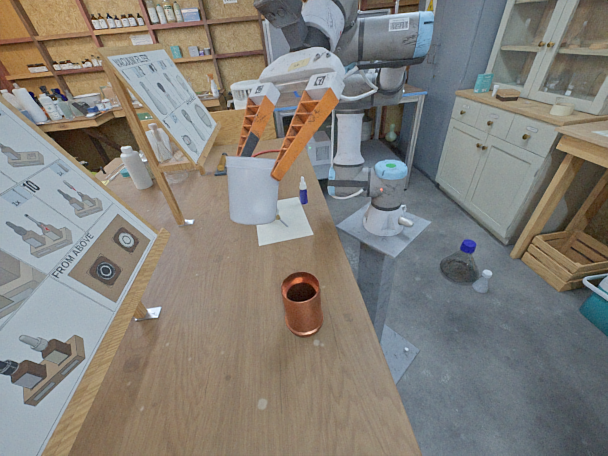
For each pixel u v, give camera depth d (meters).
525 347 1.305
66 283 0.307
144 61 0.742
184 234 0.836
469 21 1.891
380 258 0.851
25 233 0.292
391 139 3.664
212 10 2.845
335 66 0.308
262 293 0.619
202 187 1.096
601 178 1.481
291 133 0.322
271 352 0.502
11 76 2.894
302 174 1.119
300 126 0.310
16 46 2.816
